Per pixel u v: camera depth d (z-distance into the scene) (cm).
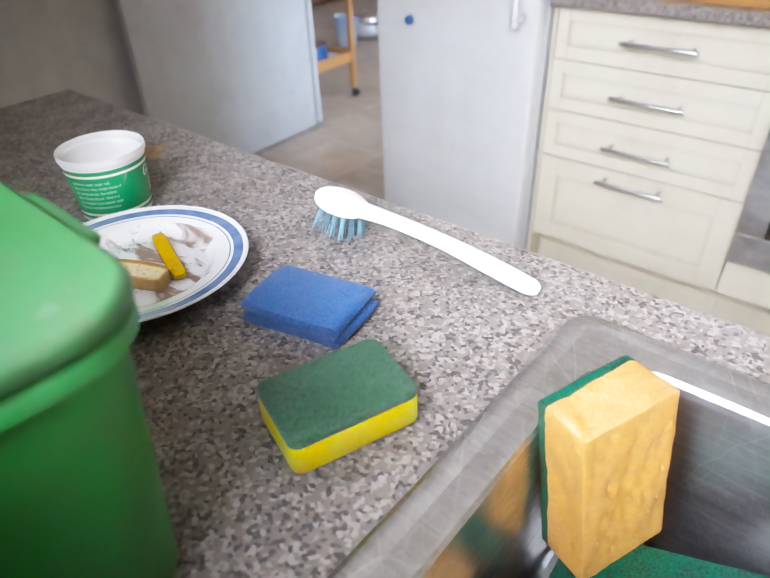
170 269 57.3
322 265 59.4
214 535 36.1
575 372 45.8
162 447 41.6
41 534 24.5
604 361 46.7
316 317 49.8
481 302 53.7
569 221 201.8
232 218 67.9
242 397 45.2
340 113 361.1
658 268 188.4
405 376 41.8
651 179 176.8
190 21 262.1
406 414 41.5
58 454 23.4
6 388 19.9
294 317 50.0
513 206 204.2
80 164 62.9
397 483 38.6
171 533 33.5
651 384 39.5
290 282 54.0
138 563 29.9
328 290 52.6
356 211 60.8
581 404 39.1
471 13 181.3
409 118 215.3
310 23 319.9
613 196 187.7
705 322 50.4
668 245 183.6
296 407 39.8
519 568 47.9
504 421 42.1
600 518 41.2
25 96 236.9
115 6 250.8
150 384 46.7
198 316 53.5
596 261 209.0
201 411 44.2
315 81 336.9
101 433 24.7
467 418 42.8
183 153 83.5
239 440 41.9
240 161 80.6
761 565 46.3
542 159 196.6
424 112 209.8
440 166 216.4
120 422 25.5
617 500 41.5
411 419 42.1
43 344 20.7
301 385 41.5
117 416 25.2
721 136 159.5
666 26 155.8
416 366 47.3
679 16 149.3
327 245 62.5
